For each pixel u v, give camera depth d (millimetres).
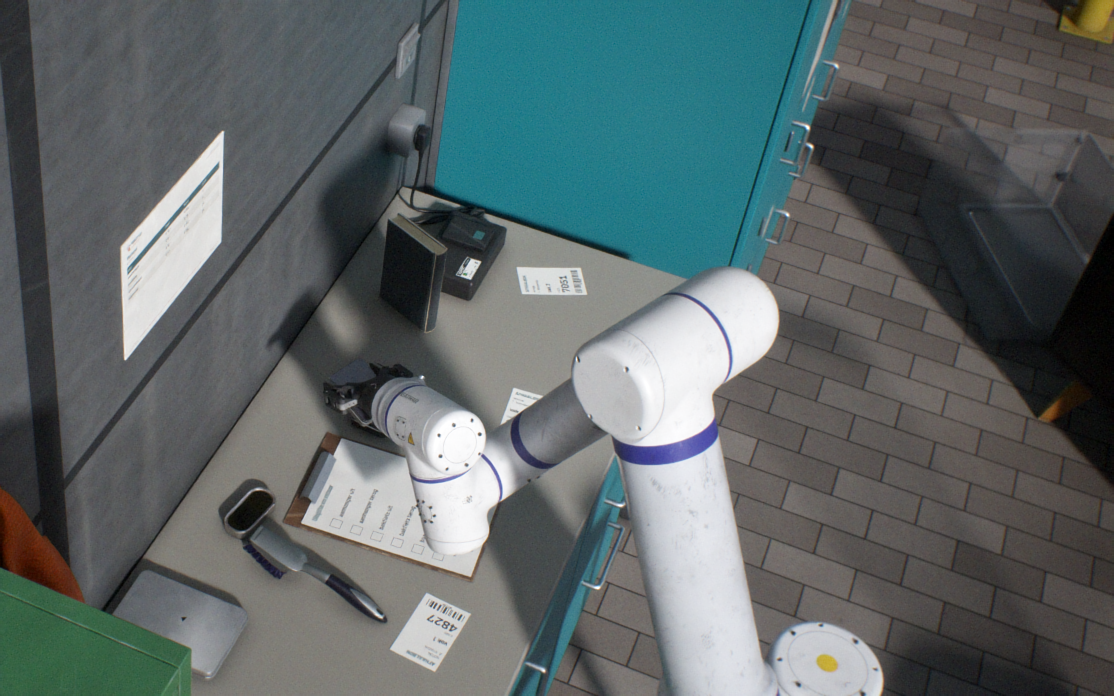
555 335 3101
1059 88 5528
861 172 5104
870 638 3777
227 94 2334
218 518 2719
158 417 2512
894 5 5856
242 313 2723
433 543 2481
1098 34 5786
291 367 2992
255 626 2563
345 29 2730
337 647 2544
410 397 2439
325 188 2923
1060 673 3739
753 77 3092
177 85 2158
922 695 3669
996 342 4560
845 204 4978
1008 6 5902
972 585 3913
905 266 4779
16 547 1963
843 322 4580
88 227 2047
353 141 2987
